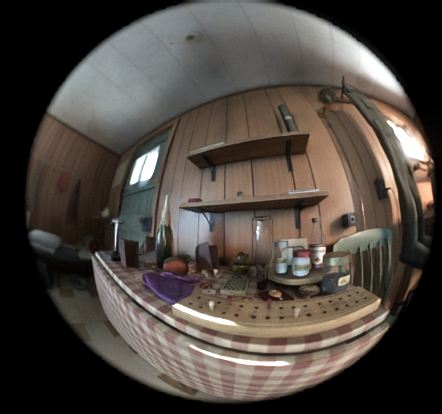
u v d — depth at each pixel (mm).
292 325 94
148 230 772
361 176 404
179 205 540
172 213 748
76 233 767
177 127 1028
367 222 349
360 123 430
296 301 155
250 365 51
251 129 703
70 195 722
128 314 136
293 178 544
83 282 491
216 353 76
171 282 261
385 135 205
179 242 675
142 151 1202
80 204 900
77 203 797
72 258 415
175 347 86
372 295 63
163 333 100
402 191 157
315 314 101
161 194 835
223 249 577
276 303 163
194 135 880
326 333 62
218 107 895
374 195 352
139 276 270
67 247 470
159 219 781
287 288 255
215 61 548
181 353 79
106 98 534
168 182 837
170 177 843
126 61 270
